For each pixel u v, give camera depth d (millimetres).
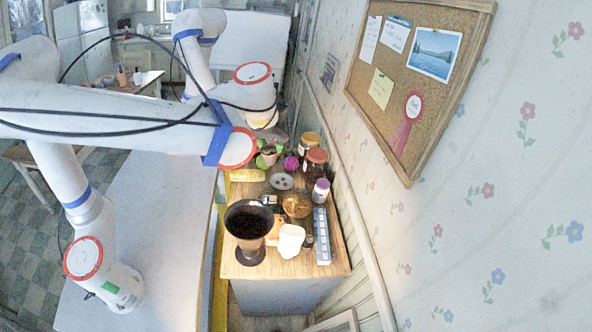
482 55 248
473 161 279
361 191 679
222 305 977
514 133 205
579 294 74
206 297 913
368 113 644
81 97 168
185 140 271
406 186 433
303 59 2071
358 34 701
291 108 2664
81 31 1810
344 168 832
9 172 1046
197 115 280
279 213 778
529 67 170
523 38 169
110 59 2694
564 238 117
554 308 99
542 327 103
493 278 206
